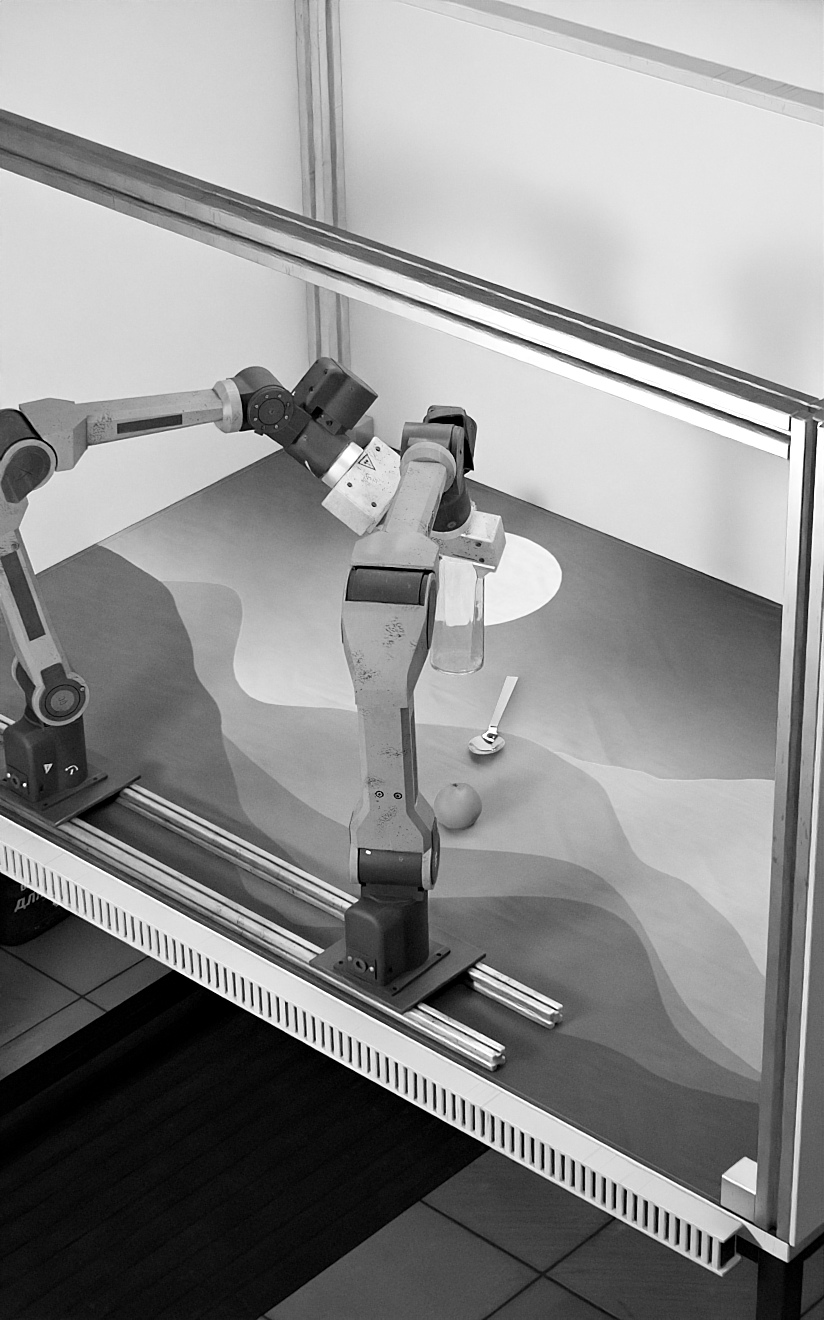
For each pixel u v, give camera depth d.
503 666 3.773
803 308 3.675
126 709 3.706
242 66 3.955
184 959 3.340
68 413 3.322
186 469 4.127
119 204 2.965
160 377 4.031
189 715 3.692
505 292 2.711
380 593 3.015
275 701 3.715
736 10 3.569
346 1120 4.474
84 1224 4.308
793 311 3.687
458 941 3.264
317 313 4.196
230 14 3.908
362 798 3.149
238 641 3.832
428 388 4.159
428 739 3.639
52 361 3.877
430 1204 4.335
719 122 3.650
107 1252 4.250
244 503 4.128
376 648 3.015
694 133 3.682
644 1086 3.101
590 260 3.873
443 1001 3.222
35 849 3.470
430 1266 4.230
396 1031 3.184
